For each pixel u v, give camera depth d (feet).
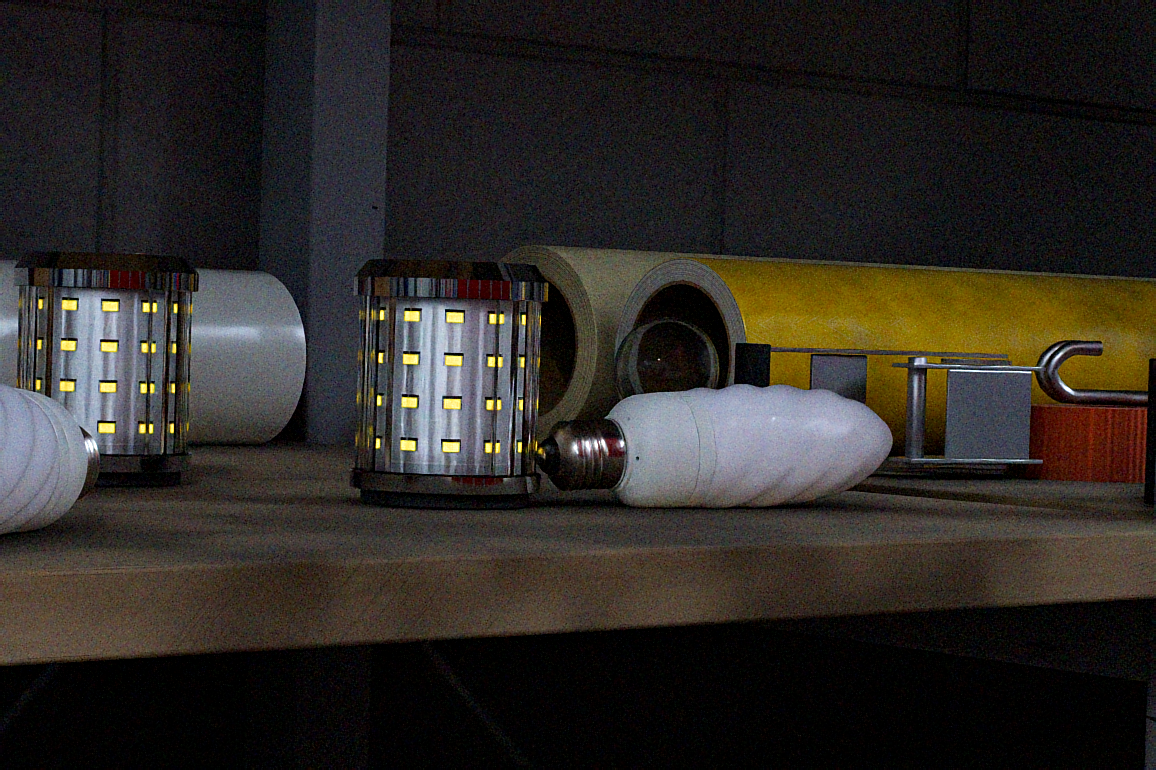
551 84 5.830
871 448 3.693
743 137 6.179
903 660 6.561
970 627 3.997
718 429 3.584
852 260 6.406
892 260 6.489
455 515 3.357
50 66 5.092
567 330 5.509
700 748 6.164
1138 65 7.018
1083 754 6.707
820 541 3.135
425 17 5.619
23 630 2.500
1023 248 6.773
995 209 6.704
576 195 5.884
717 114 6.127
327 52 5.139
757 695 6.268
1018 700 6.821
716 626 6.181
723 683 6.201
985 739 6.751
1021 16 6.738
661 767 6.094
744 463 3.592
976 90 6.647
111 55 5.170
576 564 2.903
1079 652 3.855
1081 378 5.404
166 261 3.695
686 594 3.002
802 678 6.354
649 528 3.247
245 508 3.361
